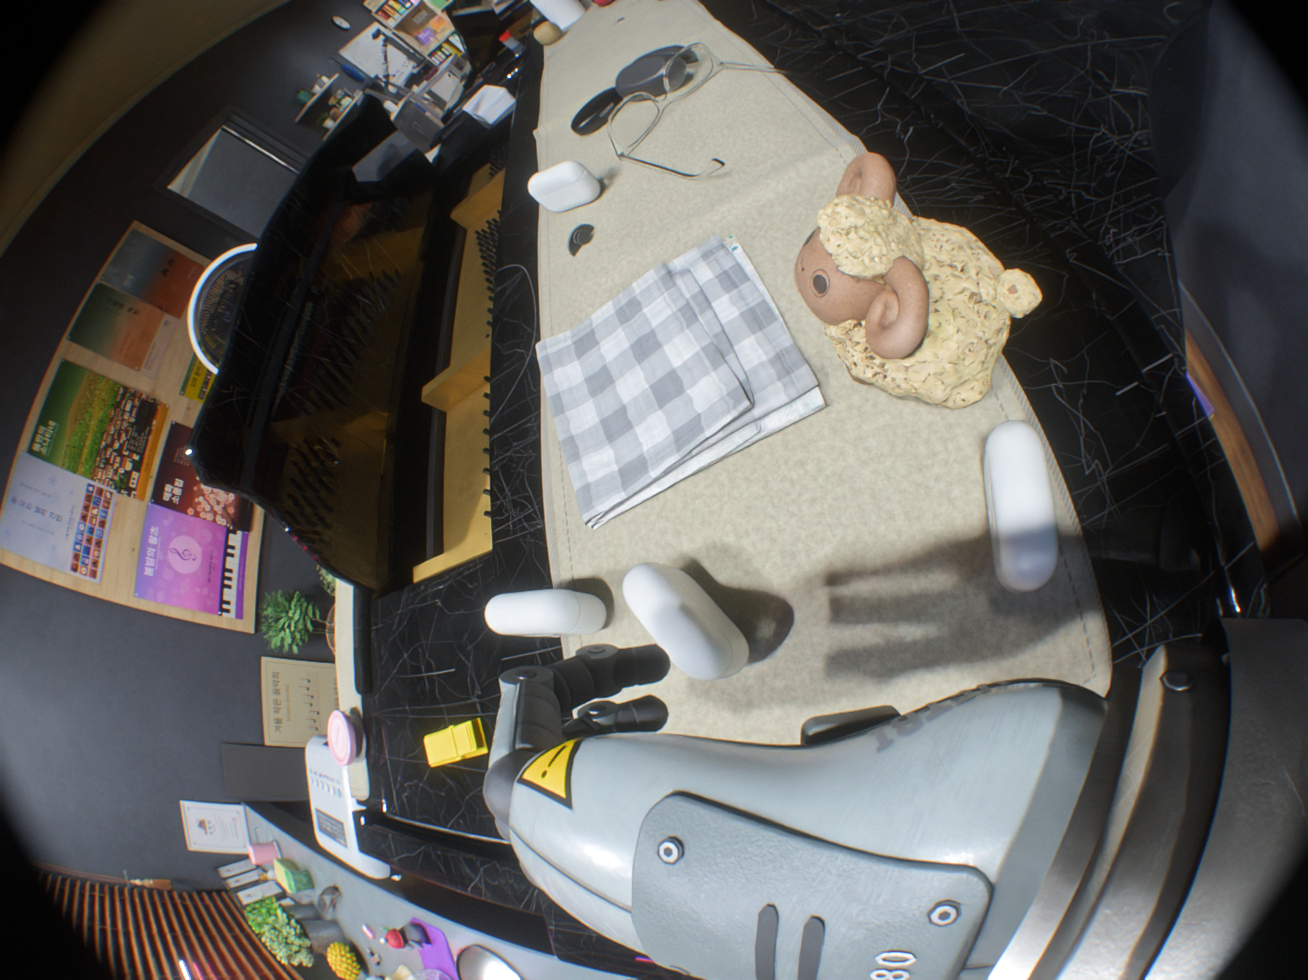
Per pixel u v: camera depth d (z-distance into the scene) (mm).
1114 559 142
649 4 530
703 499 247
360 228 581
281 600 1744
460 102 1038
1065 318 174
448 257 1011
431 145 994
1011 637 157
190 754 1196
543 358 320
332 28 3011
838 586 201
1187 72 192
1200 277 656
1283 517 521
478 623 396
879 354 169
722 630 193
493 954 524
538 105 556
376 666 467
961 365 164
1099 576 144
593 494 264
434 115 3304
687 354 267
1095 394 160
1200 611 113
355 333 554
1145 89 166
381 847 372
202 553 1586
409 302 766
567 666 122
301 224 454
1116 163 181
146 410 1448
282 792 1464
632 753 61
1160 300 161
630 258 328
